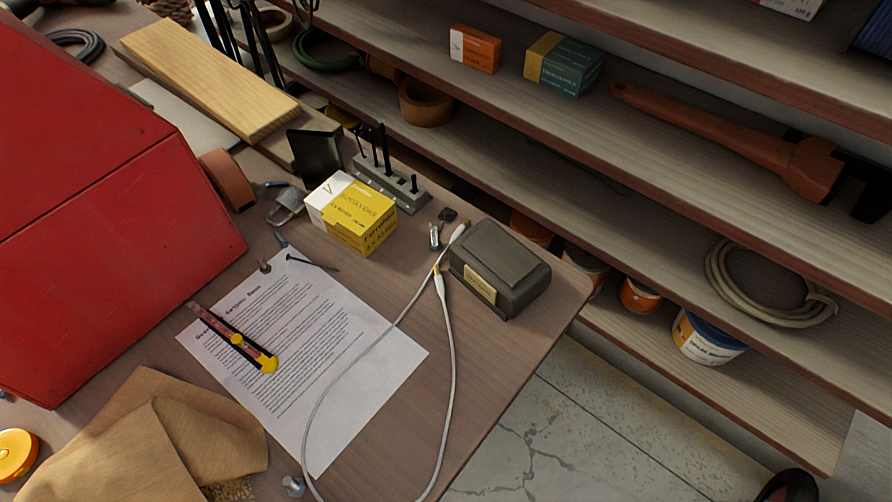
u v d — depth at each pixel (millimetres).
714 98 660
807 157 557
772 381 807
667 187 570
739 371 817
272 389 530
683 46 456
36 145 381
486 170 823
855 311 666
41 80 363
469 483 1137
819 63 431
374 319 577
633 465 1156
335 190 629
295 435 502
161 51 803
